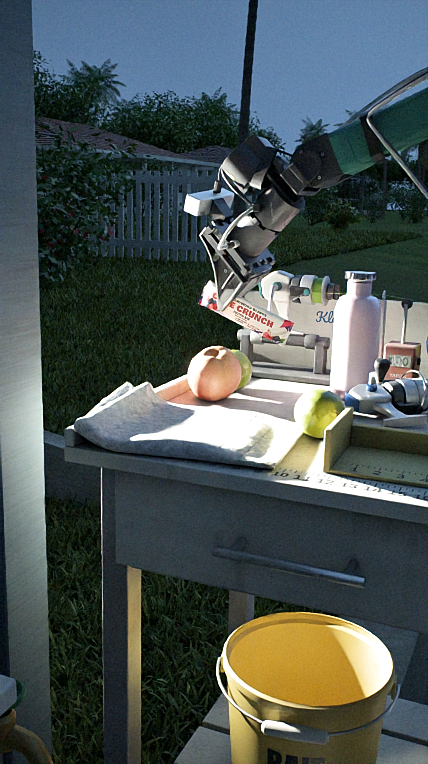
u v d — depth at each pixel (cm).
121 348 504.4
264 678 128.5
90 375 449.4
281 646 128.9
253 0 2050.0
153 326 583.4
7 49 84.7
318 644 128.7
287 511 86.0
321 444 96.7
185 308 660.2
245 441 91.8
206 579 91.9
